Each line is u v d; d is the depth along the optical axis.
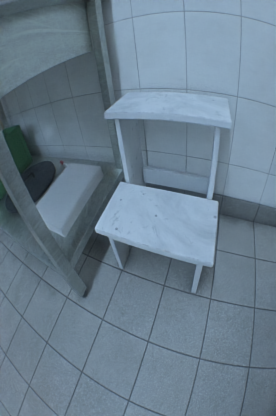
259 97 0.491
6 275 0.756
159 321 0.598
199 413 0.373
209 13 0.392
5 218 0.744
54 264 0.515
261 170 0.649
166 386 0.450
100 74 0.586
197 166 0.775
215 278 0.669
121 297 0.671
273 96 0.462
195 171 0.795
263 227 0.777
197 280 0.578
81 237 0.619
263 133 0.559
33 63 0.328
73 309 0.647
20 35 0.258
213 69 0.508
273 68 0.406
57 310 0.644
